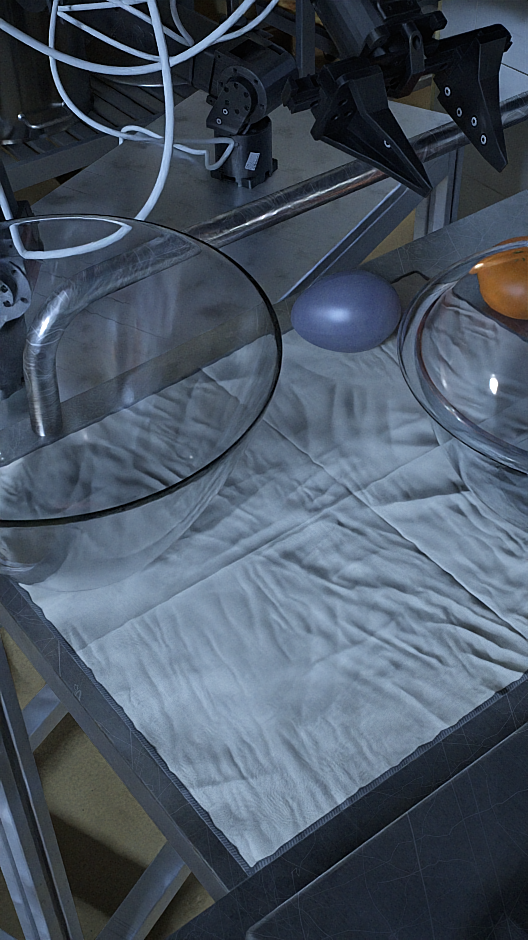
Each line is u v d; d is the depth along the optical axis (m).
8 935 1.318
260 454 0.769
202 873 0.570
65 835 1.561
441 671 0.635
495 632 0.654
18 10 2.264
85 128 2.475
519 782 0.546
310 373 0.832
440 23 0.724
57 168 2.417
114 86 2.640
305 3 2.581
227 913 0.537
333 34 0.740
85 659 0.646
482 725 0.610
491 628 0.657
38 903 1.070
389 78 0.728
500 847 0.522
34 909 1.085
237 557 0.700
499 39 0.728
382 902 0.504
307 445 0.774
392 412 0.798
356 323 0.807
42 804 1.007
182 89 2.606
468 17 1.720
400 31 0.718
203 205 1.201
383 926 0.496
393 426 0.786
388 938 0.492
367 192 1.214
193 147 1.295
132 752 0.602
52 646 0.654
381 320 0.811
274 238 1.151
